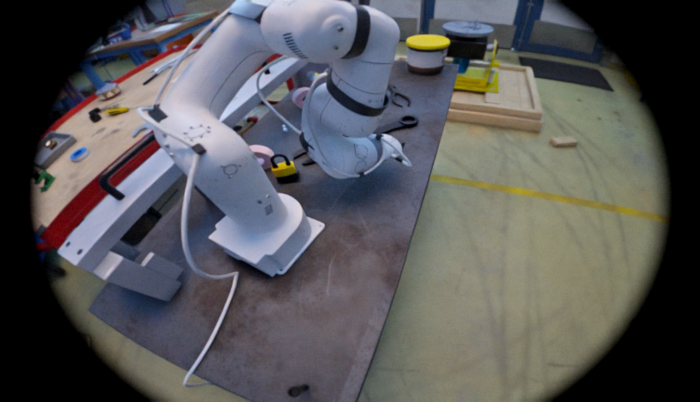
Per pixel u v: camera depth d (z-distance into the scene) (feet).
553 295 3.524
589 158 5.232
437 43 2.596
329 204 1.770
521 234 4.230
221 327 1.290
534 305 3.469
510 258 3.977
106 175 1.093
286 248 1.379
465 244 4.211
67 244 1.047
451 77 2.815
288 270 1.480
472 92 6.539
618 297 3.337
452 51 5.921
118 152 1.998
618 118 6.119
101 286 4.165
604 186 4.709
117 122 2.358
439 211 4.677
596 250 3.886
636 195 4.487
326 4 0.780
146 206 1.249
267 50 1.056
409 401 2.863
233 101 1.716
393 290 1.358
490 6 8.104
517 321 3.358
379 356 3.253
